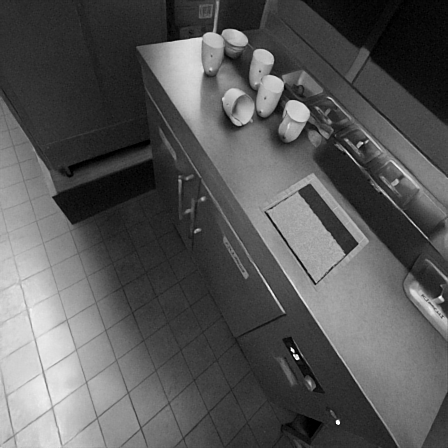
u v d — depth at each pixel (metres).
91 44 0.817
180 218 0.954
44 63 0.778
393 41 0.773
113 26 0.819
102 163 1.272
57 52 0.777
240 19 1.234
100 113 1.016
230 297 0.943
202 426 1.059
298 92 0.930
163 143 0.945
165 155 0.983
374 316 0.512
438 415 0.606
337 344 0.467
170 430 1.029
